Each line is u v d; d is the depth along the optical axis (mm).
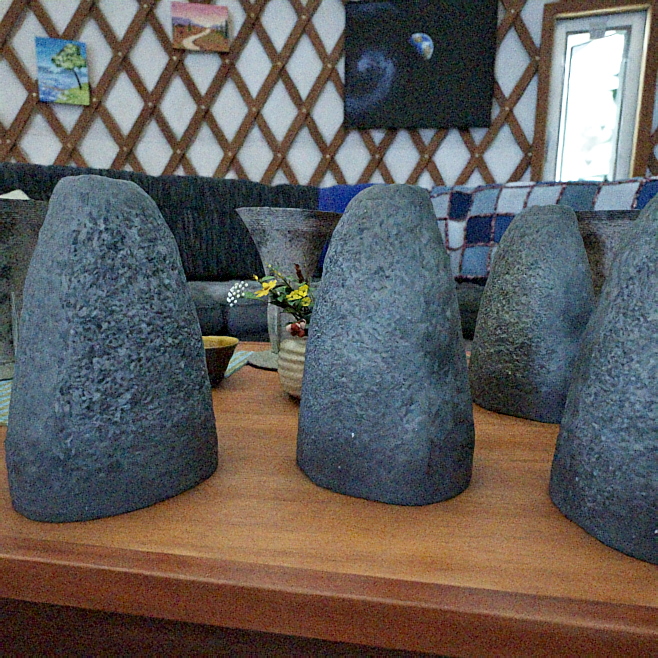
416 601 287
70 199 362
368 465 396
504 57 2926
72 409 354
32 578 323
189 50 2959
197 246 2178
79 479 360
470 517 378
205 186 2272
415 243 388
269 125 3085
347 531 358
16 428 362
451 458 396
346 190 2742
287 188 2570
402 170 3119
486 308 627
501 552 336
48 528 357
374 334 388
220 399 651
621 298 346
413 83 2944
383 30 2912
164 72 2918
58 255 357
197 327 427
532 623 276
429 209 401
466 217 2376
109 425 363
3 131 2751
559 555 333
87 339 356
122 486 372
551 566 322
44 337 354
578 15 2773
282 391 689
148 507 387
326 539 348
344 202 2718
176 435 398
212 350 668
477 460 478
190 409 408
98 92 2856
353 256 400
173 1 2899
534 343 577
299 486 423
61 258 356
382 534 355
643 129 2729
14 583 326
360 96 2990
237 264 2281
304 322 601
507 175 3025
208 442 432
